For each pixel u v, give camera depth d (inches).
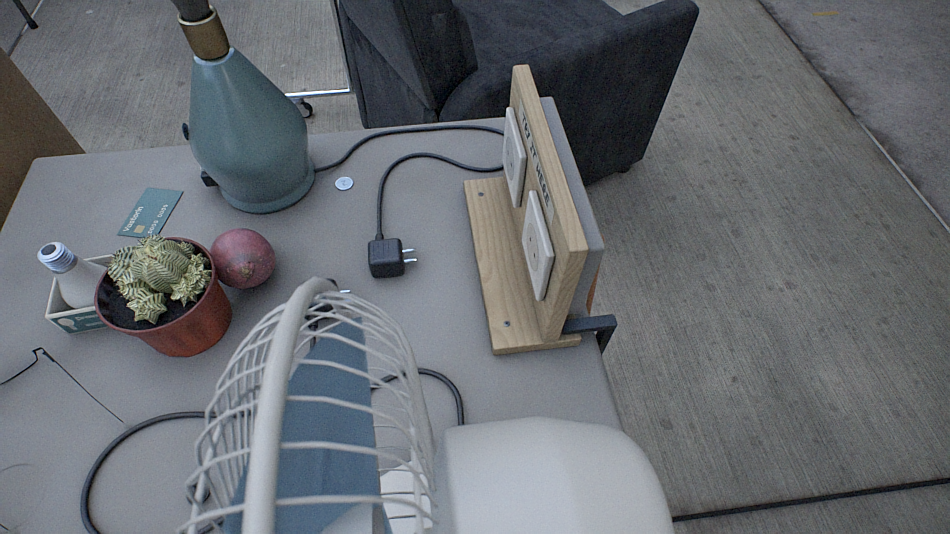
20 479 20.70
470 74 47.02
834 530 45.74
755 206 66.52
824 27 88.69
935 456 49.22
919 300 58.71
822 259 61.89
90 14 91.75
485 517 8.50
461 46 43.46
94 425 21.90
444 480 9.16
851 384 53.22
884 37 87.00
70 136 39.88
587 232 19.32
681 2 51.34
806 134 73.94
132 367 23.35
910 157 71.31
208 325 22.80
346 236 27.43
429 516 7.83
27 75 82.15
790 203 66.78
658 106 60.69
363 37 55.14
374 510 11.03
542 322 22.74
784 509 46.70
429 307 25.01
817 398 52.41
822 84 80.16
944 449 49.57
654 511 8.92
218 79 22.81
